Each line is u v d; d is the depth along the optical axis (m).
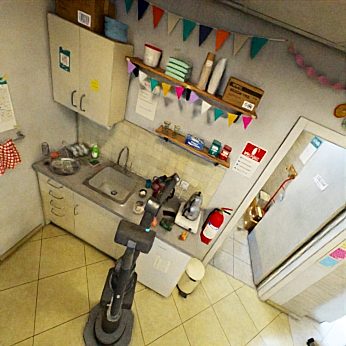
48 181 1.764
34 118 1.550
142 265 1.875
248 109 1.299
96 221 1.852
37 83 1.457
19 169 1.604
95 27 1.298
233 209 1.924
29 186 1.779
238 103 1.298
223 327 2.022
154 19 1.369
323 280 1.966
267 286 2.337
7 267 1.793
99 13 1.279
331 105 1.274
